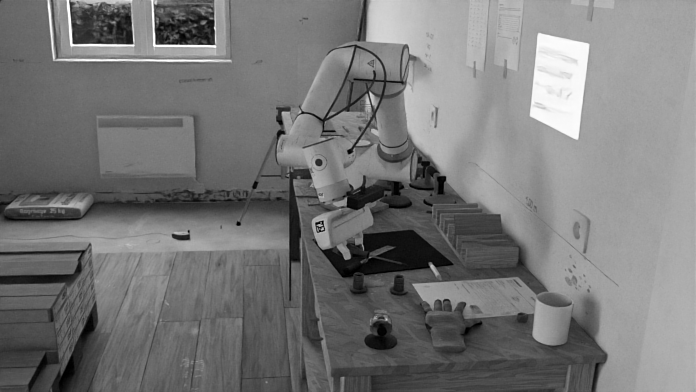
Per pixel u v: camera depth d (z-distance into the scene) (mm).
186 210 5016
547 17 1792
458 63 2590
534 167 1896
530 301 1746
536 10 1861
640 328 1373
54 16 4762
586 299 1602
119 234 4511
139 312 3458
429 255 2012
